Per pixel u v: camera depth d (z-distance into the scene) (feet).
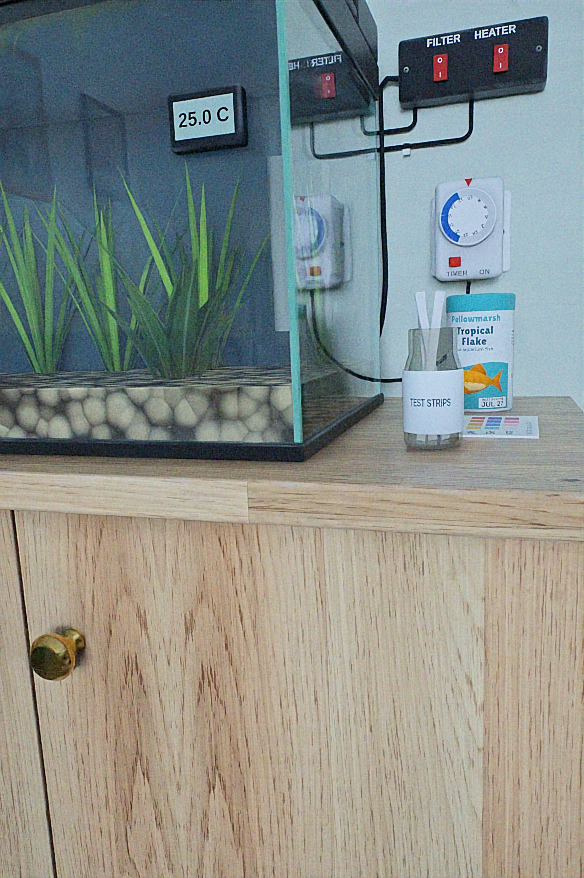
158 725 1.524
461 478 1.217
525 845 1.298
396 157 2.431
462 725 1.294
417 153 2.407
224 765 1.487
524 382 2.436
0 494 1.461
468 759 1.303
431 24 2.317
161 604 1.461
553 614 1.200
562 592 1.188
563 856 1.278
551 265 2.337
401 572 1.275
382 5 2.354
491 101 2.302
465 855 1.343
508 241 2.339
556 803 1.263
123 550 1.466
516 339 2.417
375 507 1.199
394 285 2.516
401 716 1.330
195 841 1.553
